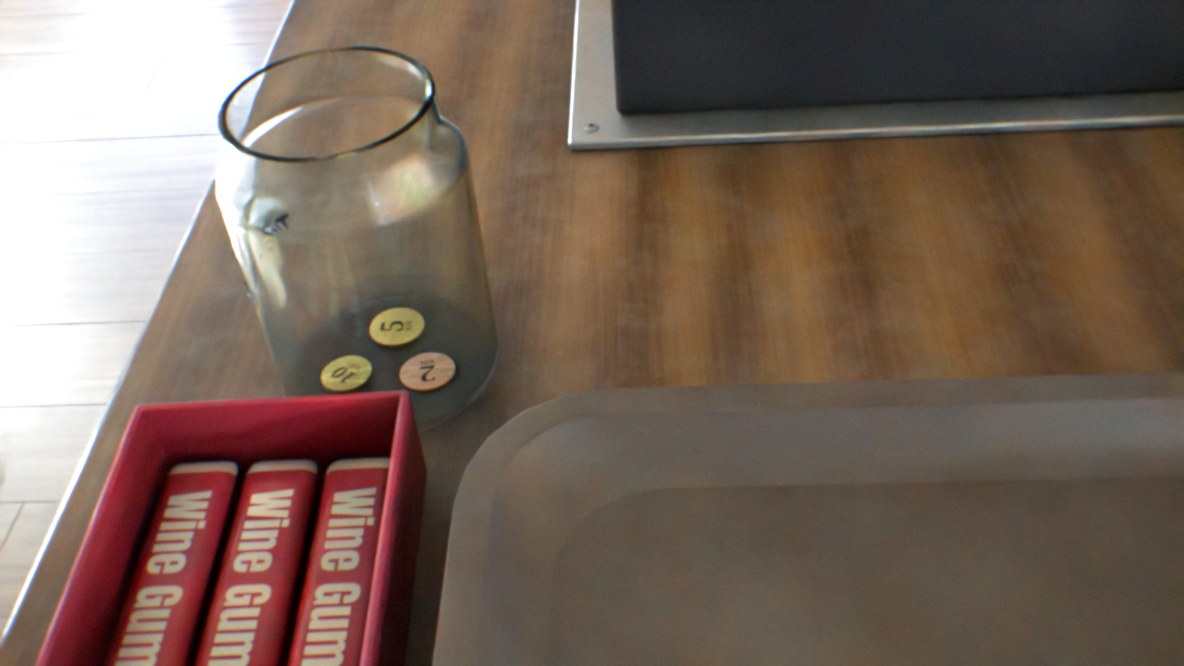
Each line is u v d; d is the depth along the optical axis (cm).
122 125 241.7
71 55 266.7
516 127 61.7
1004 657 33.7
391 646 35.8
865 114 59.2
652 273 51.8
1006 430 38.8
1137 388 38.7
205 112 243.4
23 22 281.2
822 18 56.3
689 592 36.1
